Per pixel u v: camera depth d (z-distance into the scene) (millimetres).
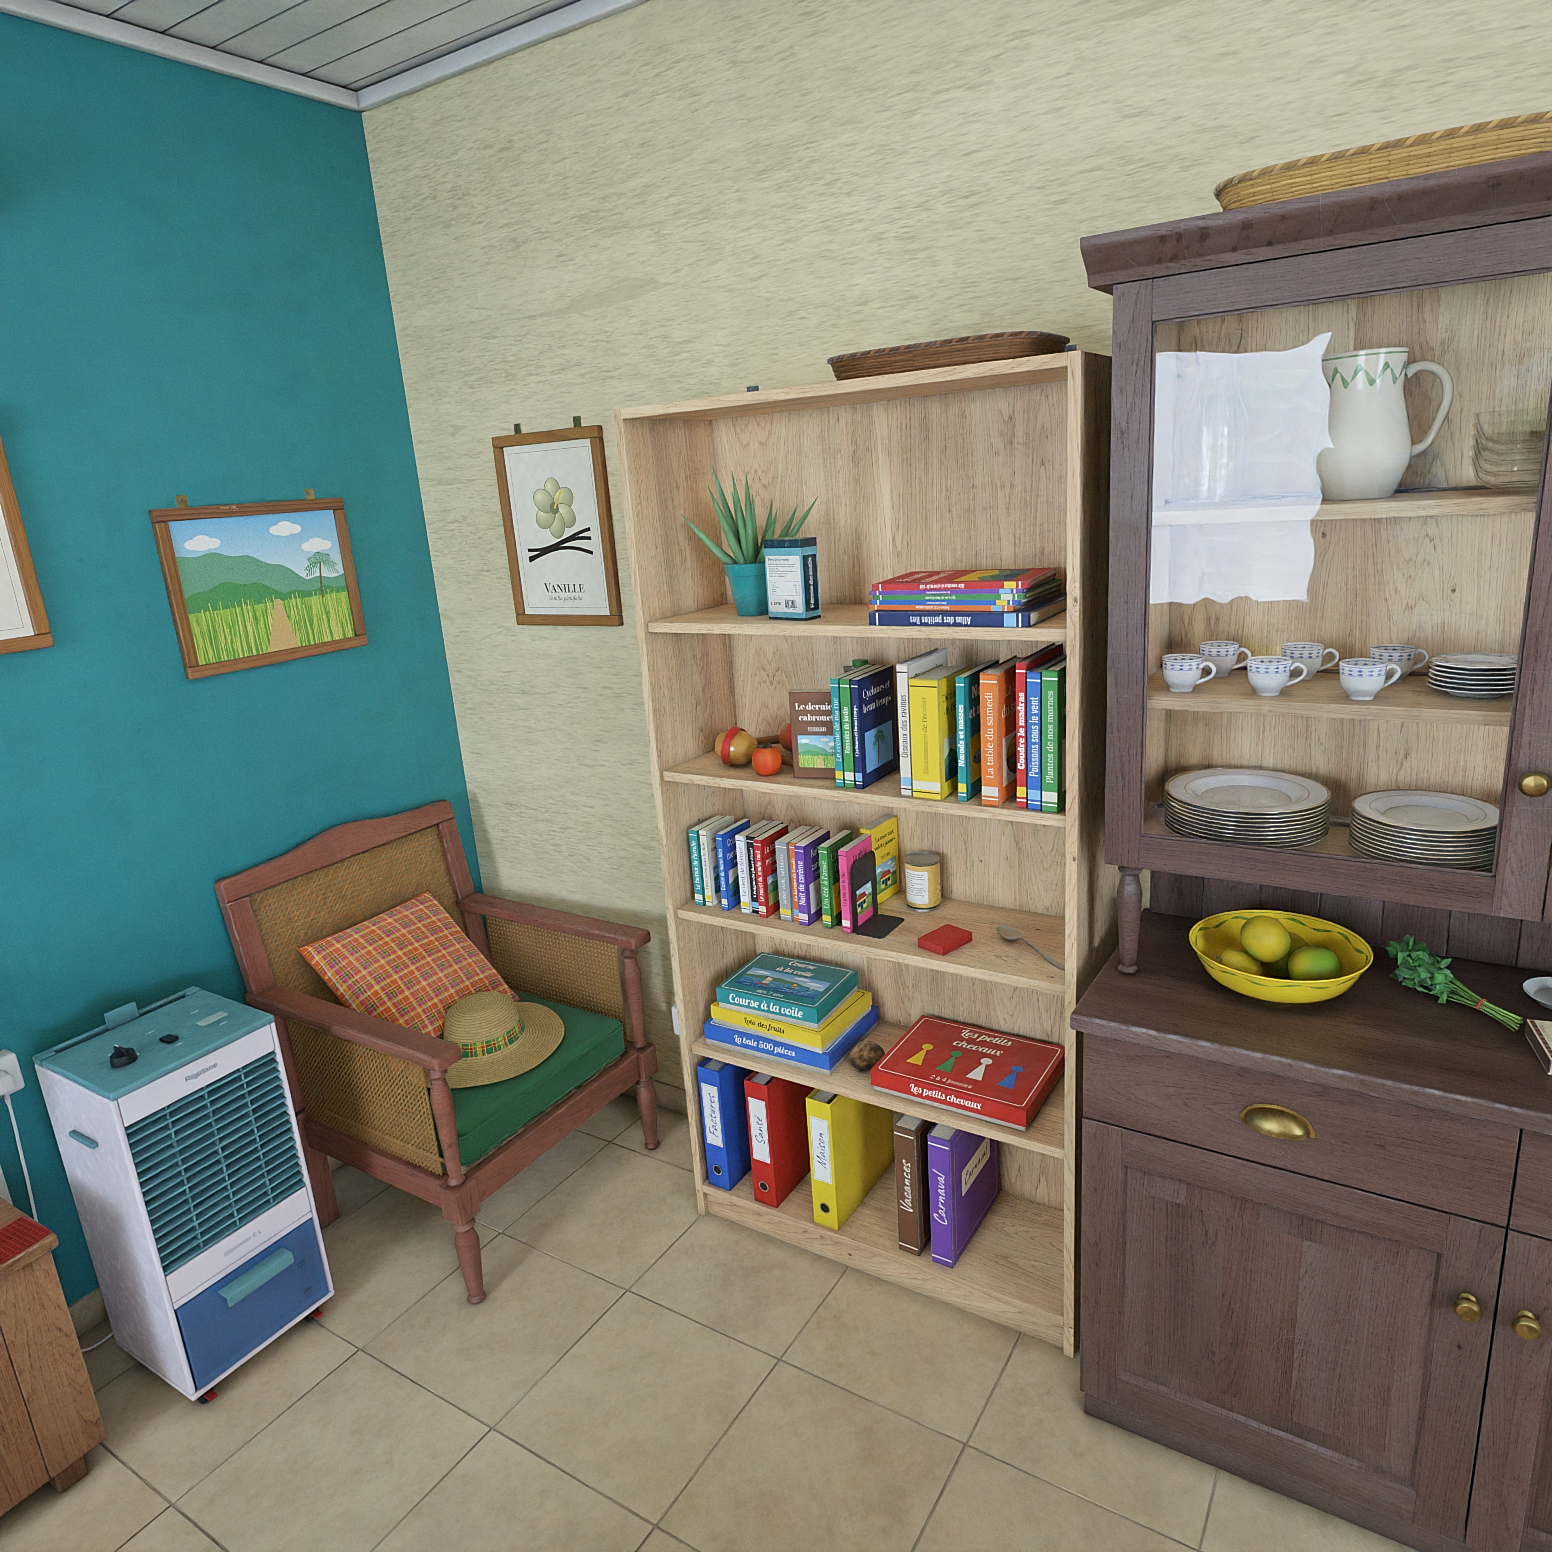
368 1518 1851
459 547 2855
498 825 3076
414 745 2936
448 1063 2147
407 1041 2201
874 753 2053
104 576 2227
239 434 2443
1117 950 1890
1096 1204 1782
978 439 1995
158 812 2364
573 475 2561
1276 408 1703
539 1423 2016
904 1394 2021
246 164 2402
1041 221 1853
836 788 2046
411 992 2582
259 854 2576
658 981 2888
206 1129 2032
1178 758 1935
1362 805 1624
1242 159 1670
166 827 2381
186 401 2336
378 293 2716
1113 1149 1736
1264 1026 1609
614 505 2531
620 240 2326
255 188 2424
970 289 1949
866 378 1764
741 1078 2494
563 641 2740
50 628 2150
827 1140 2283
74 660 2192
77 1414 1918
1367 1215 1539
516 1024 2565
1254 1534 1714
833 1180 2305
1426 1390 1563
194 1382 2083
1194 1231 1698
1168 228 1401
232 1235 2092
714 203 2180
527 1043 2569
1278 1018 1629
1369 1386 1608
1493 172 1211
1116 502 1566
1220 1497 1778
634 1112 2996
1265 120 1640
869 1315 2215
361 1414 2065
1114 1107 1715
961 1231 2227
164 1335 2039
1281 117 1628
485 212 2506
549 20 2240
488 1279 2397
